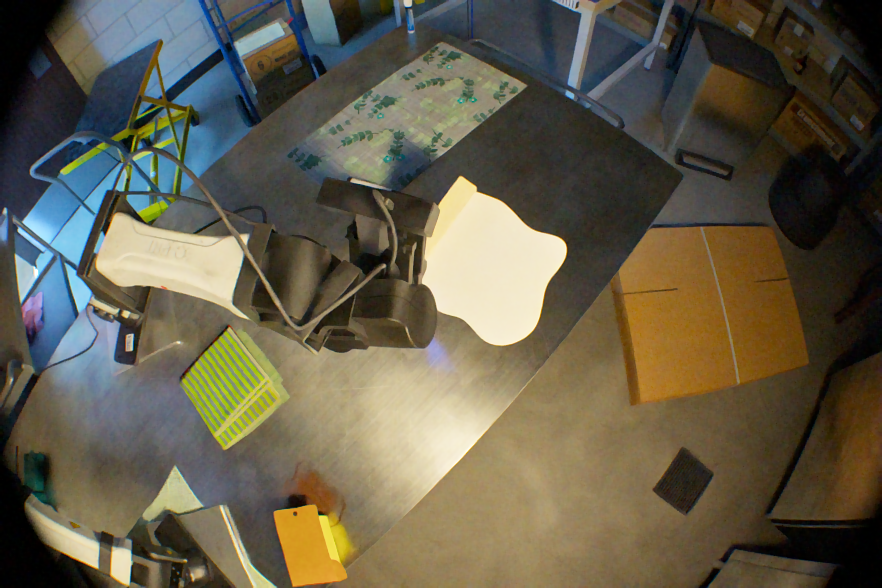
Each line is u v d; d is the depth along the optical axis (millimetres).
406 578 1265
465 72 880
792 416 1387
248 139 839
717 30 1399
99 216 331
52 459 570
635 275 1549
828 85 1493
